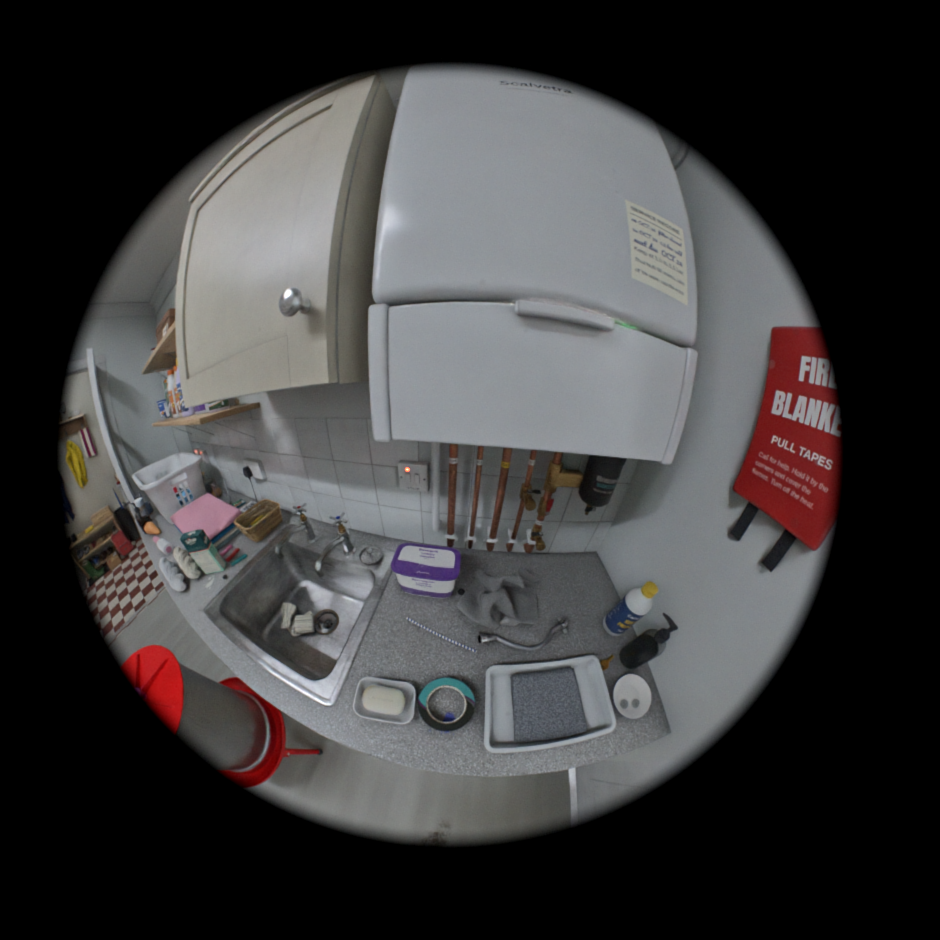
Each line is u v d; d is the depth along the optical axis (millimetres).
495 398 189
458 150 77
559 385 174
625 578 423
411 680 277
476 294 157
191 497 610
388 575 544
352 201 129
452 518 553
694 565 216
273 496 750
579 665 273
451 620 425
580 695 208
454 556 504
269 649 321
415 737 164
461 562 612
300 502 721
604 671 242
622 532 491
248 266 150
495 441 205
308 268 150
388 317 175
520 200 103
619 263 112
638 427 172
